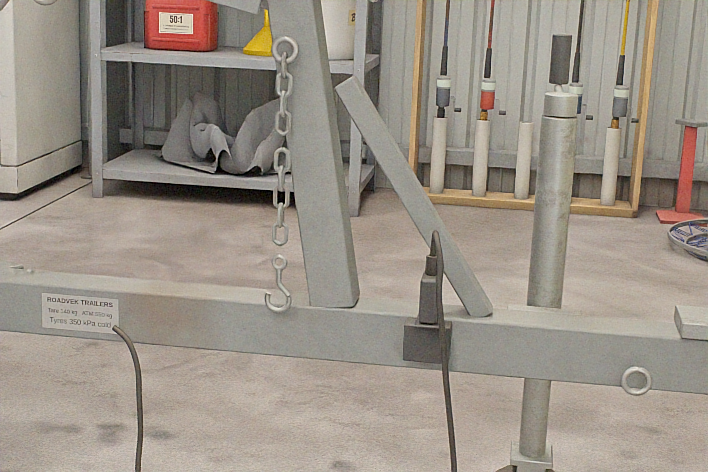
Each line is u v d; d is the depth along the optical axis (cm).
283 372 242.7
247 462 200.0
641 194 421.1
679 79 409.8
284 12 146.2
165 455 201.4
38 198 393.0
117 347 253.4
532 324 150.9
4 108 378.8
